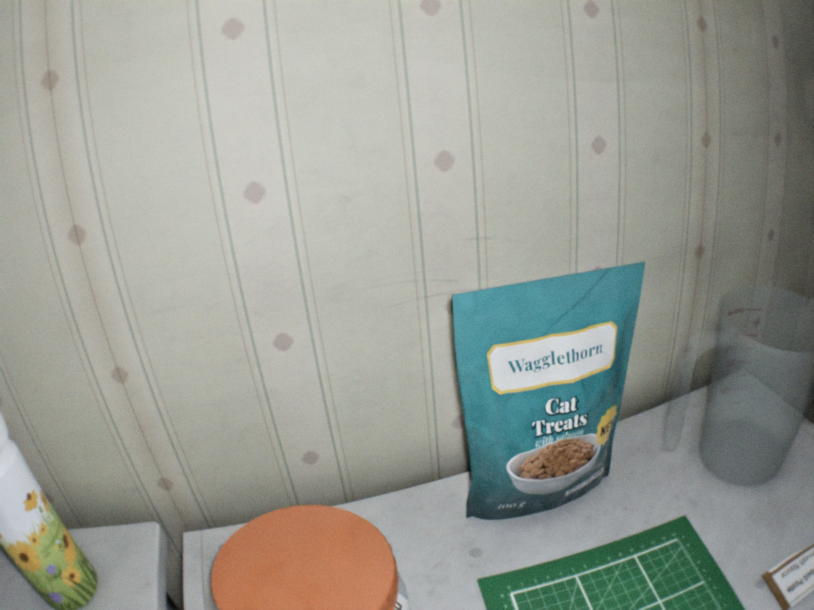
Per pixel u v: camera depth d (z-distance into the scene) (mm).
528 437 375
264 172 345
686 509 387
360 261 387
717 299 509
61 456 378
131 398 378
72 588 302
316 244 374
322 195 361
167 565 452
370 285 396
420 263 400
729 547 337
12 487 267
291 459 438
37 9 249
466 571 373
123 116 302
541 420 372
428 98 354
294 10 307
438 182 380
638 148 412
